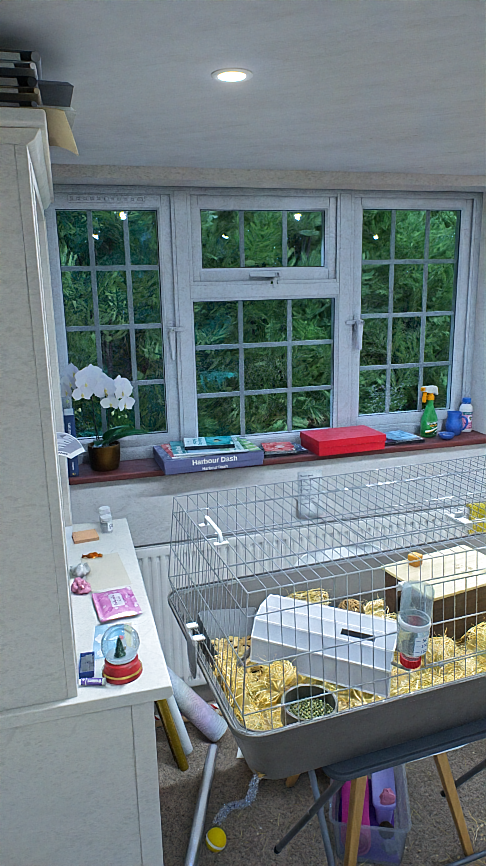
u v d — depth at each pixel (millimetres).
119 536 1995
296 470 2523
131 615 1518
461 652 1639
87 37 1011
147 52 1082
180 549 2368
